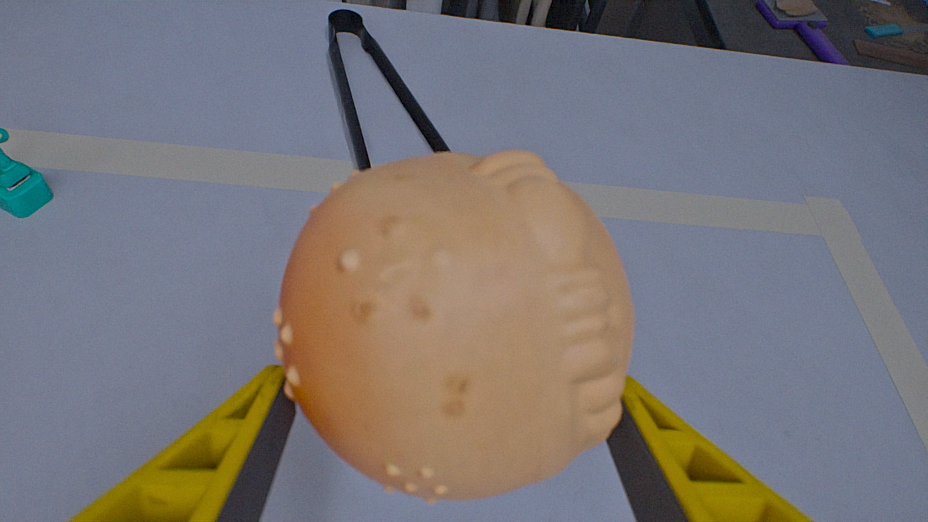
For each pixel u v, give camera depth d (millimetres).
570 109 552
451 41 586
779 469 373
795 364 422
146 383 346
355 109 478
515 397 77
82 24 520
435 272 74
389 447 77
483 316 73
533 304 75
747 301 449
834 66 667
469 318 73
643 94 583
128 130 456
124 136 452
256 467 85
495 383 75
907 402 417
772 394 405
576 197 92
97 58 498
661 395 391
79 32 513
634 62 613
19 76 472
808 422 396
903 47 950
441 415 74
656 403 100
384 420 75
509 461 80
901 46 951
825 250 494
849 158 572
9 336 350
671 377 400
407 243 76
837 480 375
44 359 345
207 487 76
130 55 506
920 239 519
